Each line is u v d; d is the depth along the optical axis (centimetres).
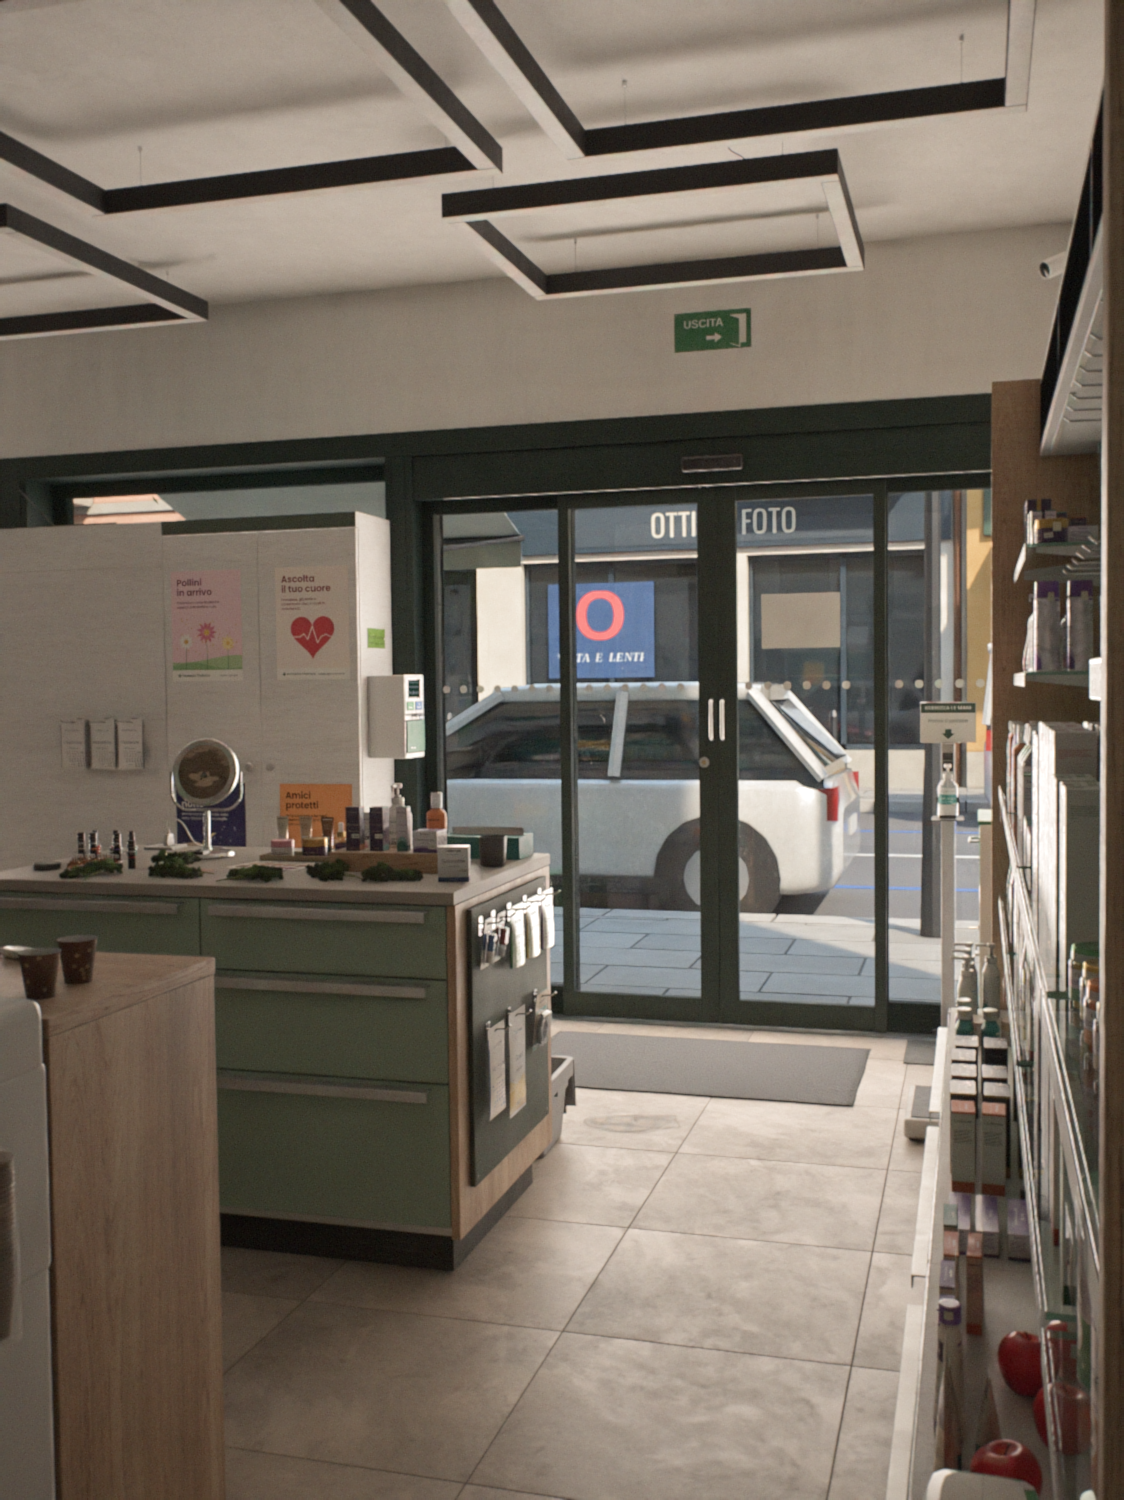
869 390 540.0
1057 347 313.1
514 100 403.7
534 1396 276.8
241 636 579.5
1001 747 408.8
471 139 380.1
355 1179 335.7
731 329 553.2
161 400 624.1
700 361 557.4
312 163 450.2
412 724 575.1
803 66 383.7
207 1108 220.8
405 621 595.8
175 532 585.5
